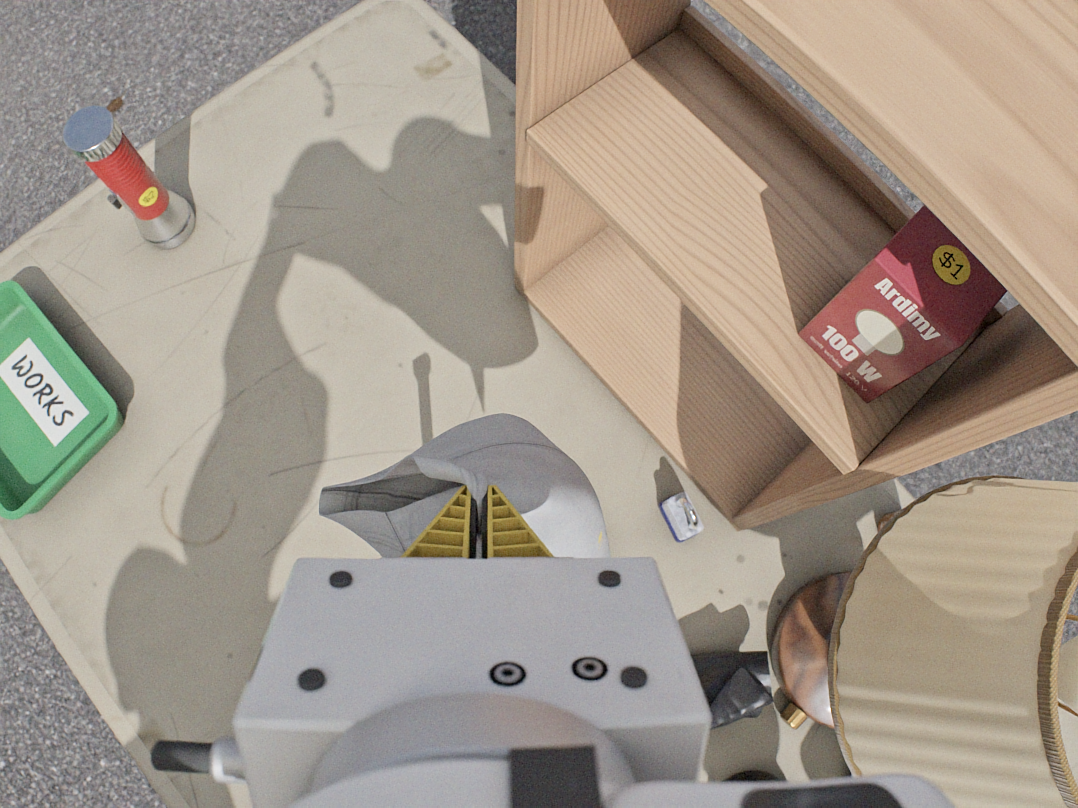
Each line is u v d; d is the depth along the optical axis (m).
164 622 0.677
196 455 0.722
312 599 0.181
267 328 0.762
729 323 0.467
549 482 0.331
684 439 0.738
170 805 0.631
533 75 0.448
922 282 0.358
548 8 0.400
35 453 0.709
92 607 0.675
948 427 0.347
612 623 0.178
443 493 0.318
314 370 0.753
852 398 0.458
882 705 0.393
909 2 0.272
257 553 0.701
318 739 0.143
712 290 0.472
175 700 0.657
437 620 0.176
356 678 0.155
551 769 0.109
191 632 0.676
